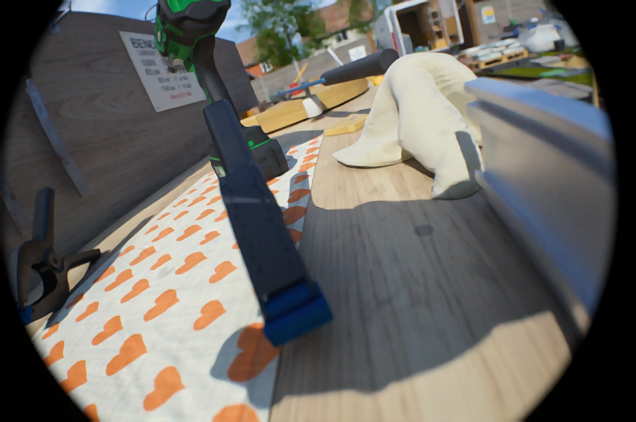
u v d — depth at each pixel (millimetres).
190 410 102
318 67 10950
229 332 137
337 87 797
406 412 79
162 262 244
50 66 408
